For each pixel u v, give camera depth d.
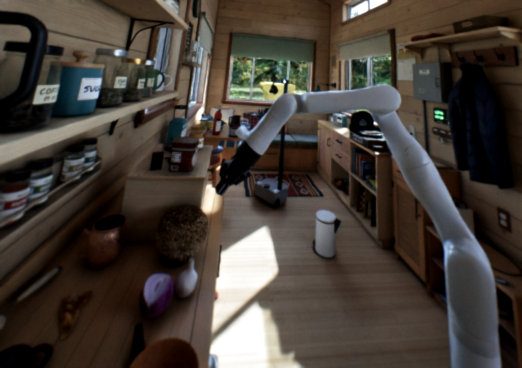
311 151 3.801
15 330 0.482
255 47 4.571
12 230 0.473
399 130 0.743
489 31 1.554
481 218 1.695
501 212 1.572
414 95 2.292
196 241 0.682
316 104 0.755
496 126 1.532
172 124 1.663
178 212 0.710
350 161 2.740
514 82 1.578
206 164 0.923
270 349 1.282
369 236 2.296
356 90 0.760
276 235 2.206
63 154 0.693
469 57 1.881
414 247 1.836
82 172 0.680
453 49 2.050
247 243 2.072
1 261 0.527
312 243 2.085
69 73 0.455
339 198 2.996
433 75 2.094
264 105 4.414
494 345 0.523
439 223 0.652
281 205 2.728
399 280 1.803
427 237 1.756
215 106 4.305
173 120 1.717
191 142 0.859
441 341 1.390
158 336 0.491
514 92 1.573
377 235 2.138
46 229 0.655
